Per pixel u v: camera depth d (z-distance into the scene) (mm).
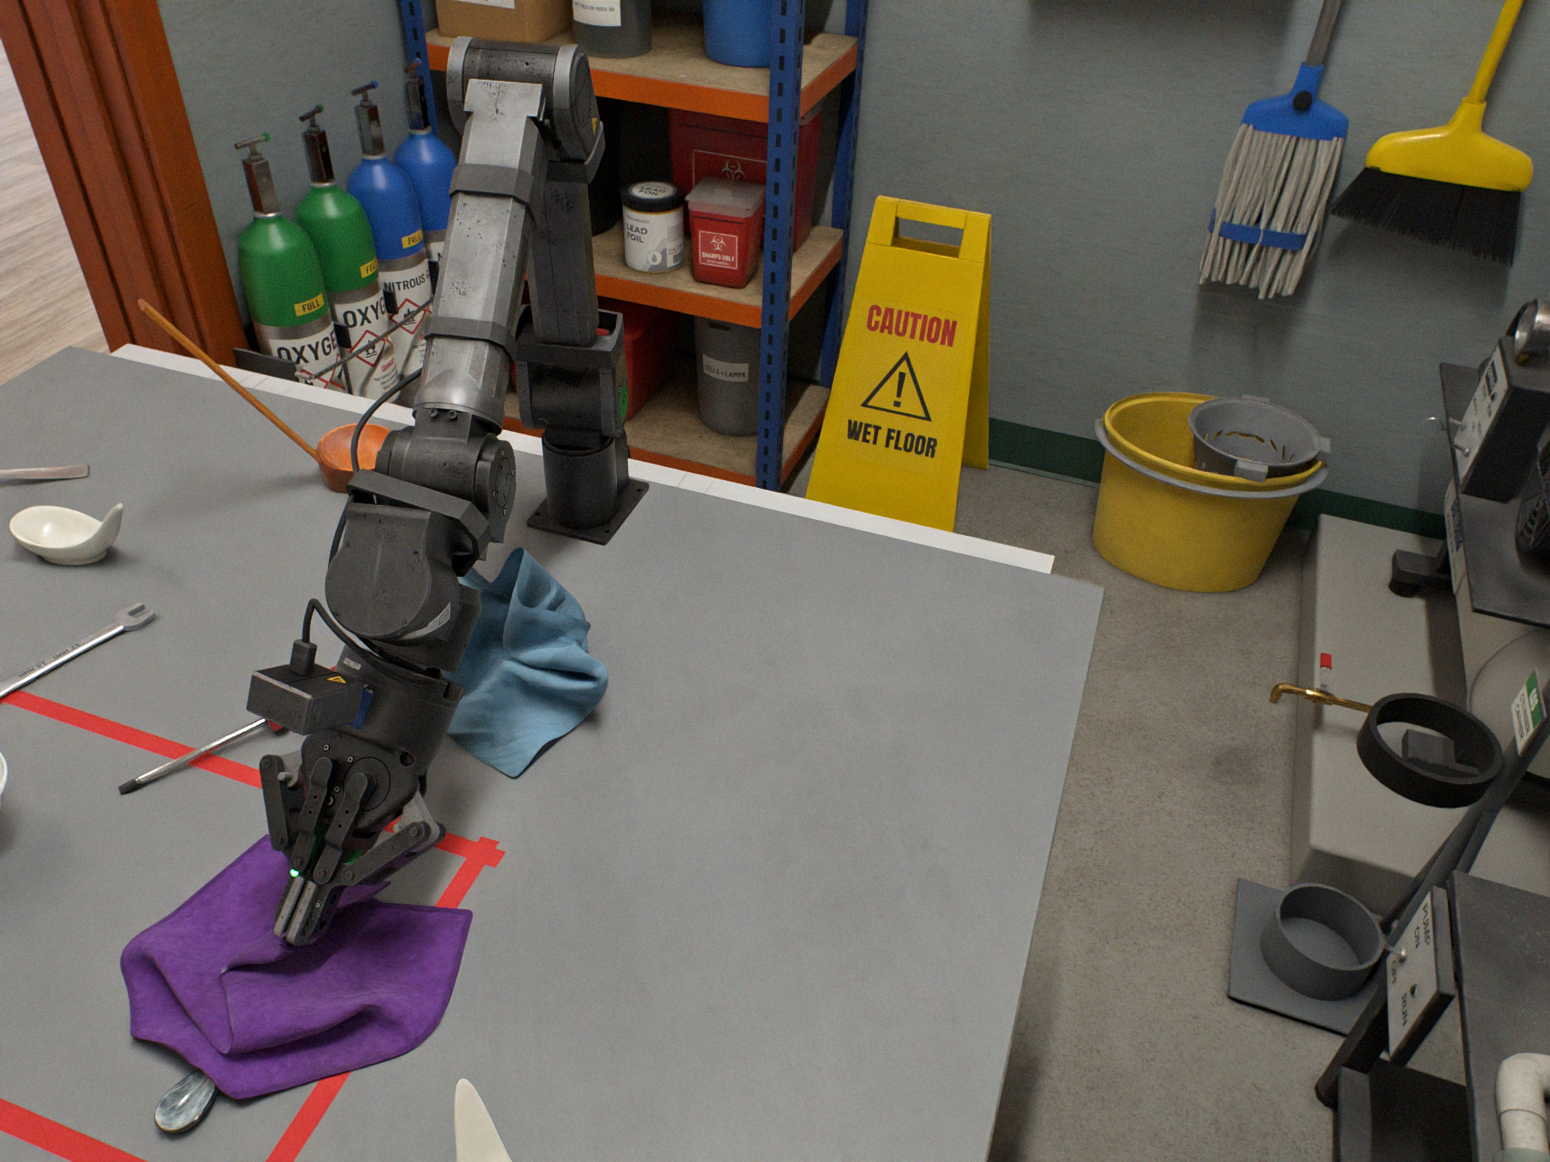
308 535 1070
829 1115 674
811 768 876
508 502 751
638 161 2397
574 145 806
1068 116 2059
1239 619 2144
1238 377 2223
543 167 789
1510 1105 985
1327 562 2117
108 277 1729
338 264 1814
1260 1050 1495
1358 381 2150
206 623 975
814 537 1093
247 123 1725
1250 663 2053
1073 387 2352
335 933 744
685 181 2194
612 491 1078
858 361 2165
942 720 918
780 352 2081
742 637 984
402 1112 667
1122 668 2032
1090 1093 1444
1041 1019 1518
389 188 1877
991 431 2472
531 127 765
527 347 968
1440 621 2001
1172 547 2146
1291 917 1634
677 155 2168
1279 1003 1532
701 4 2168
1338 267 2048
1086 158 2089
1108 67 1991
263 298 1719
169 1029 690
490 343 736
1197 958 1595
